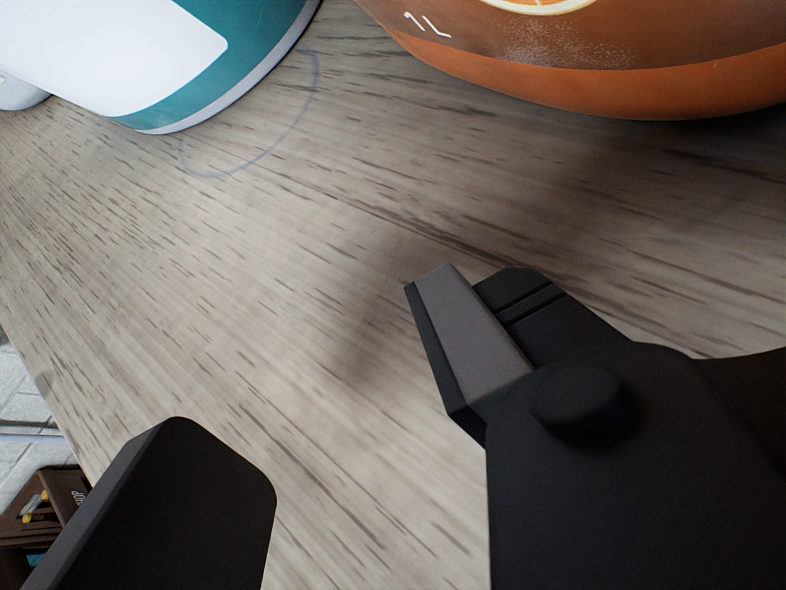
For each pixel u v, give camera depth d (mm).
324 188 123
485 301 61
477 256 94
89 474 128
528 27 69
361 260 108
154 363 131
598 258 83
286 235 123
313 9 151
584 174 89
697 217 77
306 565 89
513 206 94
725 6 56
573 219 87
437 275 66
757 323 69
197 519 66
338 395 99
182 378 124
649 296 77
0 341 1268
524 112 101
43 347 163
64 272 174
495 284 64
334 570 86
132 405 130
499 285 63
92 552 52
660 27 61
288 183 130
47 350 161
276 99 147
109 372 140
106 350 144
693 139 82
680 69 68
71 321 160
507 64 84
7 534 1541
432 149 110
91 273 164
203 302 130
